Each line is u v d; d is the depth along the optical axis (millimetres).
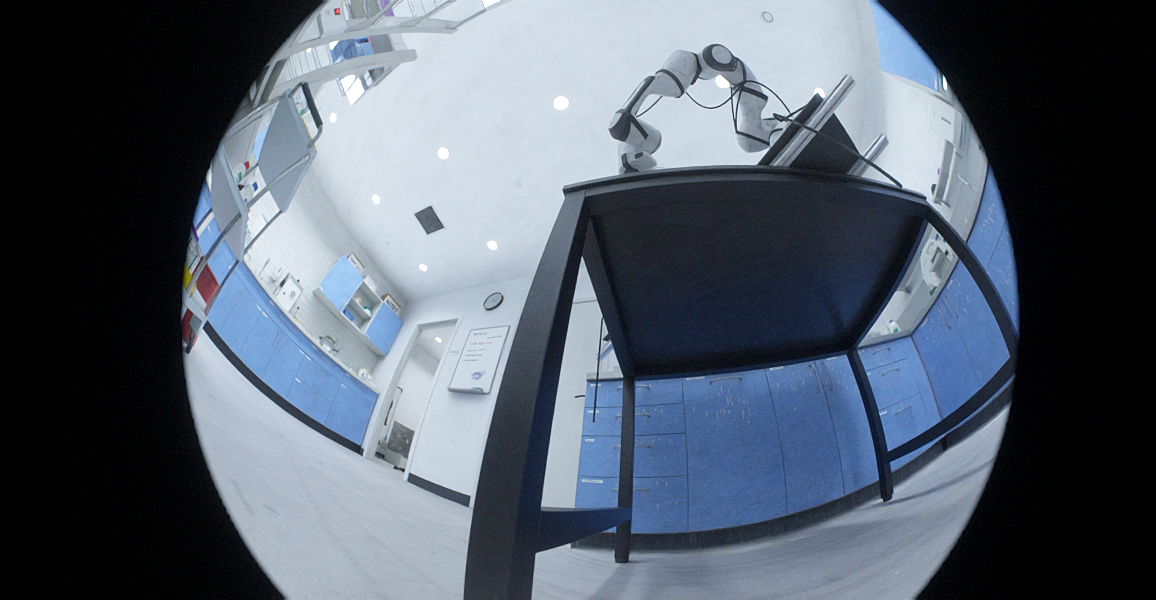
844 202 419
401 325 3381
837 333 886
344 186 2003
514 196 2375
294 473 285
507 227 2670
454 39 1057
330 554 122
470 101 1577
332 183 1914
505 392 263
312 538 120
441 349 4952
